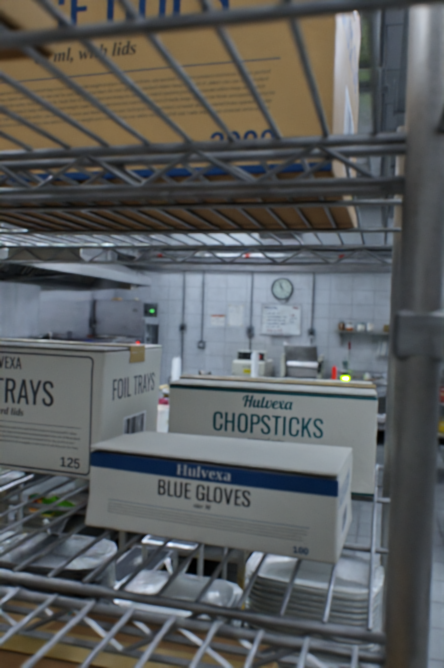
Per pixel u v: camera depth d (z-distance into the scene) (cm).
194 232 75.1
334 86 47.0
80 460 71.6
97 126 52.5
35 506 63.3
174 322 883.2
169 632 39.7
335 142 36.5
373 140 35.9
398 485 34.3
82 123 52.9
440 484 571.6
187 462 52.8
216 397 72.5
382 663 36.0
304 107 47.5
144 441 58.8
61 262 98.1
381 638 38.4
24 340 82.6
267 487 50.2
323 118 33.6
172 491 52.9
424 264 33.4
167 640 42.5
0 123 55.3
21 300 676.6
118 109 51.9
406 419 34.0
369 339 809.6
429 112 33.3
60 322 760.4
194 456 52.7
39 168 44.8
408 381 33.9
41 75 54.0
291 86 47.7
